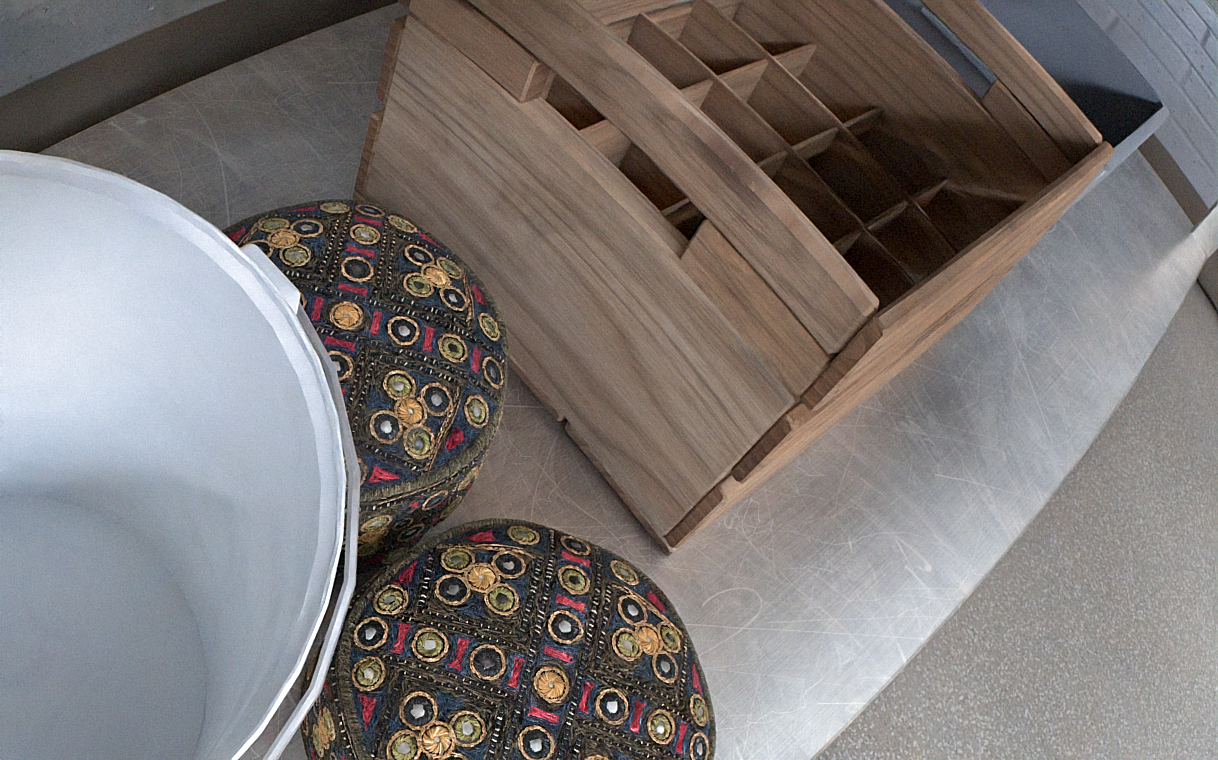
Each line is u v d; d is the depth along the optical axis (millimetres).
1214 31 505
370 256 569
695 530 617
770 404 494
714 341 503
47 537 645
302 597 384
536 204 553
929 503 677
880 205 641
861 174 638
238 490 497
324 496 384
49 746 620
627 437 620
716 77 622
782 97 653
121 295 462
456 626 528
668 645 536
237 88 728
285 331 397
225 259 403
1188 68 687
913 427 690
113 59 790
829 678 646
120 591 639
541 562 541
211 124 719
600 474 668
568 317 596
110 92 827
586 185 508
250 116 722
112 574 641
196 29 807
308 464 400
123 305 468
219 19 809
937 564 667
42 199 422
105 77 806
